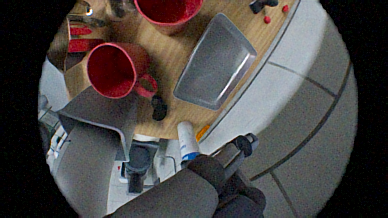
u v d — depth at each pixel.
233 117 0.293
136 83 0.117
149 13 0.101
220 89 0.270
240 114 0.273
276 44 0.198
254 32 0.182
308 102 0.118
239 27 0.168
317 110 0.098
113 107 0.125
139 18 0.110
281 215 0.073
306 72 0.124
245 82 0.285
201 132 0.379
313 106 0.107
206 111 0.316
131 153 0.411
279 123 0.168
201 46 0.179
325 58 0.076
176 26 0.086
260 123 0.210
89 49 0.068
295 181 0.094
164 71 0.194
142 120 0.260
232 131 0.280
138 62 0.106
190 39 0.167
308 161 0.089
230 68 0.233
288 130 0.146
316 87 0.103
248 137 0.068
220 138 0.315
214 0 0.120
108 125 0.094
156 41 0.150
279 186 0.116
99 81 0.095
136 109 0.213
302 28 0.114
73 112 0.068
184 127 0.289
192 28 0.153
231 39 0.183
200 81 0.234
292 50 0.154
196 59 0.195
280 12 0.140
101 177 0.067
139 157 0.422
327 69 0.076
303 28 0.111
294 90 0.149
